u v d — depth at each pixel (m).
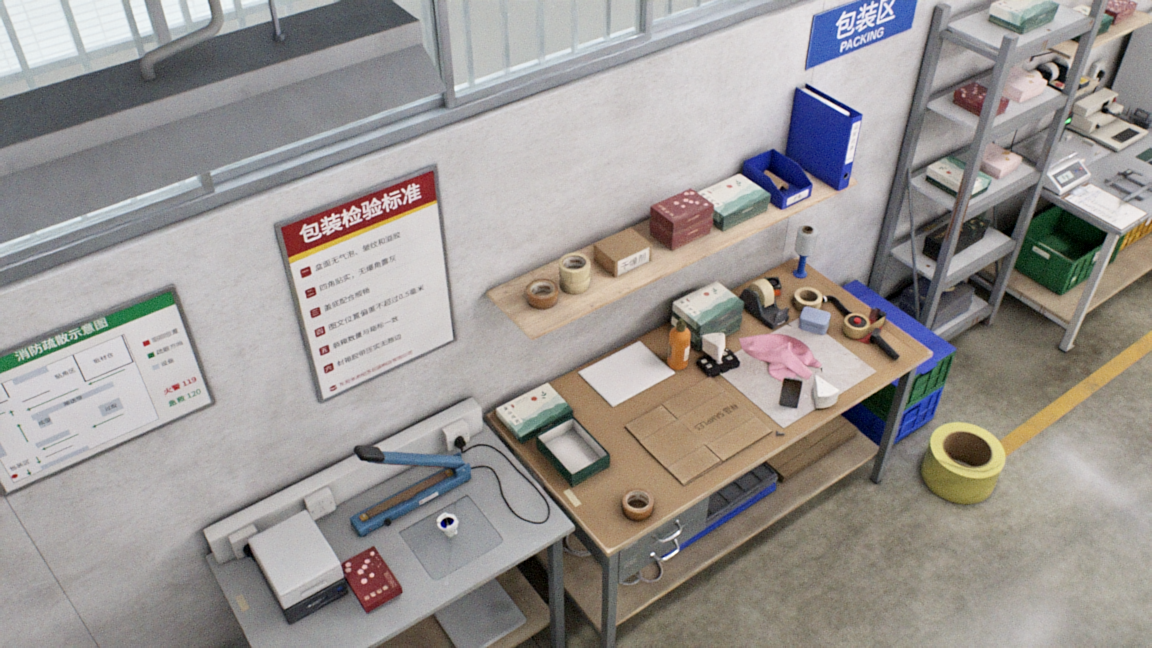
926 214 4.873
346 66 1.286
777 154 3.763
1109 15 4.570
